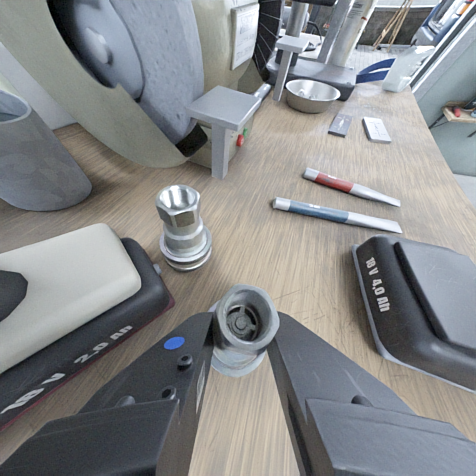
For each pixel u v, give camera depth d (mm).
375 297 178
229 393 142
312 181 320
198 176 293
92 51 157
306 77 564
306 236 242
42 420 130
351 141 425
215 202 262
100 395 68
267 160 345
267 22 325
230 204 263
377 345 165
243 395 142
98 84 167
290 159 356
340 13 679
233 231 234
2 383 105
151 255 201
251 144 375
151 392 67
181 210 132
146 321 149
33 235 202
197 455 126
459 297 154
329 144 408
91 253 117
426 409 155
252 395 143
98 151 299
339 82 553
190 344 91
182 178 286
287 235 240
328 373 73
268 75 393
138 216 231
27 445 51
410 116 529
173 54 143
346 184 299
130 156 217
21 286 101
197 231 162
